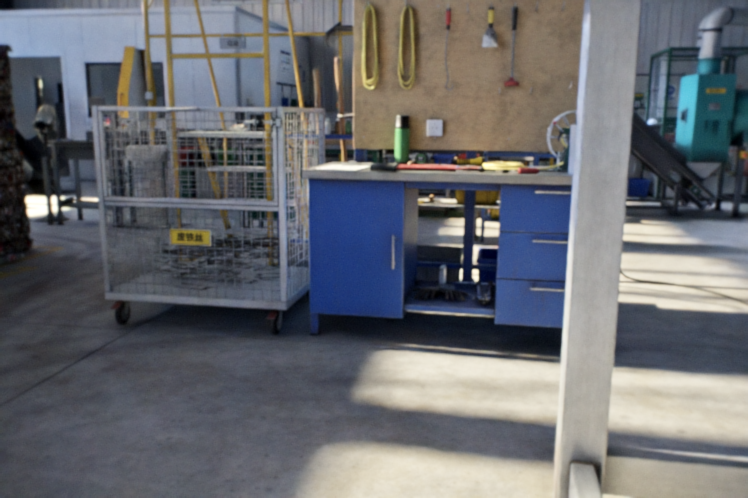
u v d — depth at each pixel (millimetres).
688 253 5739
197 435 2406
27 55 11356
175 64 10935
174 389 2808
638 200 8629
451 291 3516
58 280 4634
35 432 2419
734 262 5392
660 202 8586
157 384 2859
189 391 2789
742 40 13159
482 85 3662
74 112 11407
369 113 3799
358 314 3432
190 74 10922
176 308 3985
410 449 2317
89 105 6675
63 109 12823
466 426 2493
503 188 3185
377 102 3779
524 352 3284
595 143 1376
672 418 2573
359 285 3402
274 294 3574
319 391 2799
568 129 3303
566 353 1473
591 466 1493
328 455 2271
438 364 3116
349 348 3321
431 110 3735
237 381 2898
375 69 3681
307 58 14577
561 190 3140
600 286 1428
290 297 3517
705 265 5272
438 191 10383
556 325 3263
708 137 7732
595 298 1435
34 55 11333
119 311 3612
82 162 11554
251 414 2579
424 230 6798
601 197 1394
